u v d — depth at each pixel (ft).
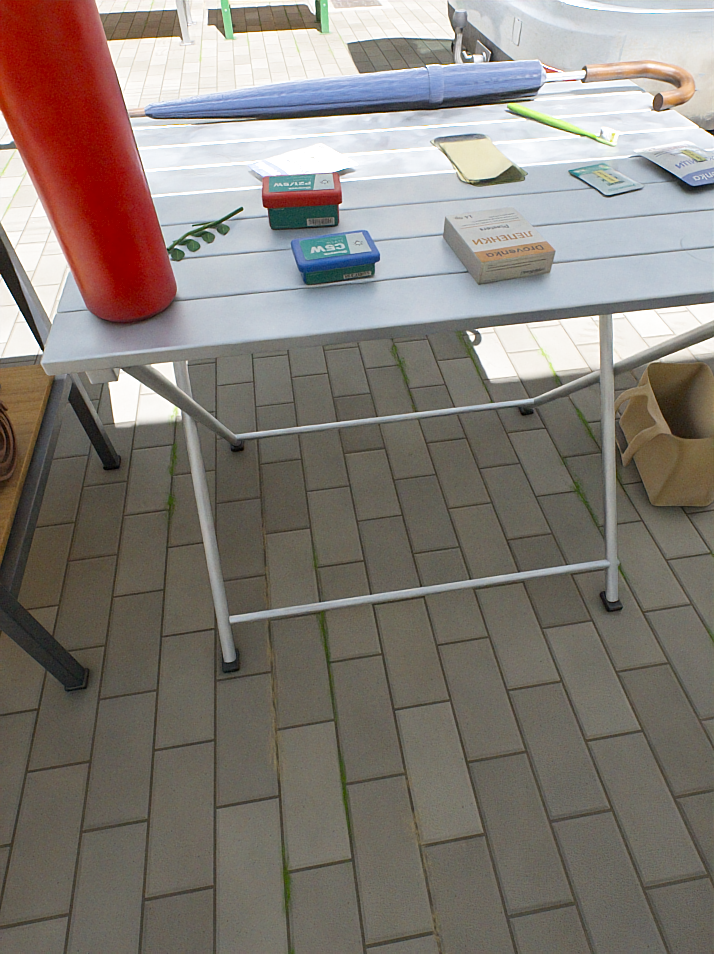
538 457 4.372
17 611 2.655
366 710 3.175
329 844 2.770
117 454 4.454
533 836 2.779
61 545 3.913
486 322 1.672
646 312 5.576
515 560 3.785
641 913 2.582
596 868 2.693
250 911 2.607
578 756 3.008
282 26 12.877
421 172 2.283
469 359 5.147
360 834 2.795
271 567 3.777
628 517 3.998
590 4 5.685
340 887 2.659
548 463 4.331
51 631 3.505
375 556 3.820
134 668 3.348
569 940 2.525
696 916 2.572
